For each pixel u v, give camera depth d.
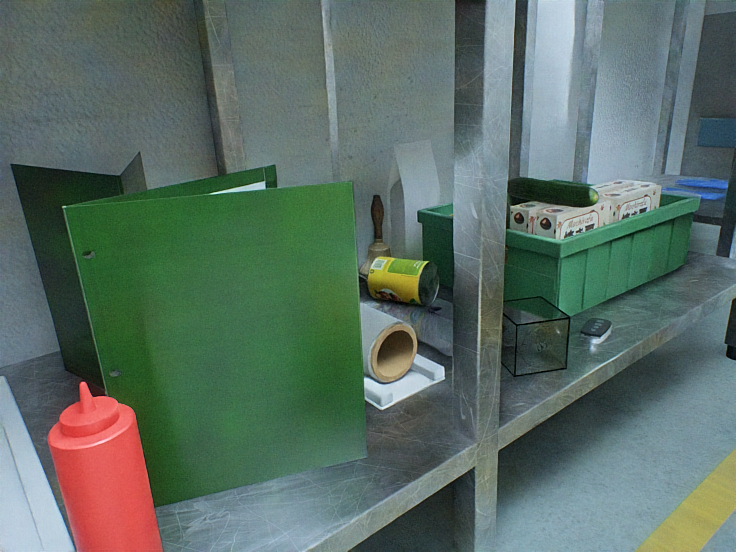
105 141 0.875
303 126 1.086
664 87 1.837
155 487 0.534
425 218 1.048
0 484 0.582
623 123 1.825
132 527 0.409
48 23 0.796
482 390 0.593
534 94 1.507
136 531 0.413
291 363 0.535
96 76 0.847
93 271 0.458
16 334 0.861
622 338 0.830
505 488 0.828
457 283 0.573
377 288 0.962
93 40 0.834
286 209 0.488
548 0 1.452
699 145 2.068
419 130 1.278
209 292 0.490
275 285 0.506
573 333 0.852
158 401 0.508
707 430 0.941
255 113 1.018
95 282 0.461
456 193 0.544
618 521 0.762
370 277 0.965
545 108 1.551
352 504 0.532
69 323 0.757
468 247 0.549
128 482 0.400
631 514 0.773
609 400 1.034
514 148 1.438
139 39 0.872
